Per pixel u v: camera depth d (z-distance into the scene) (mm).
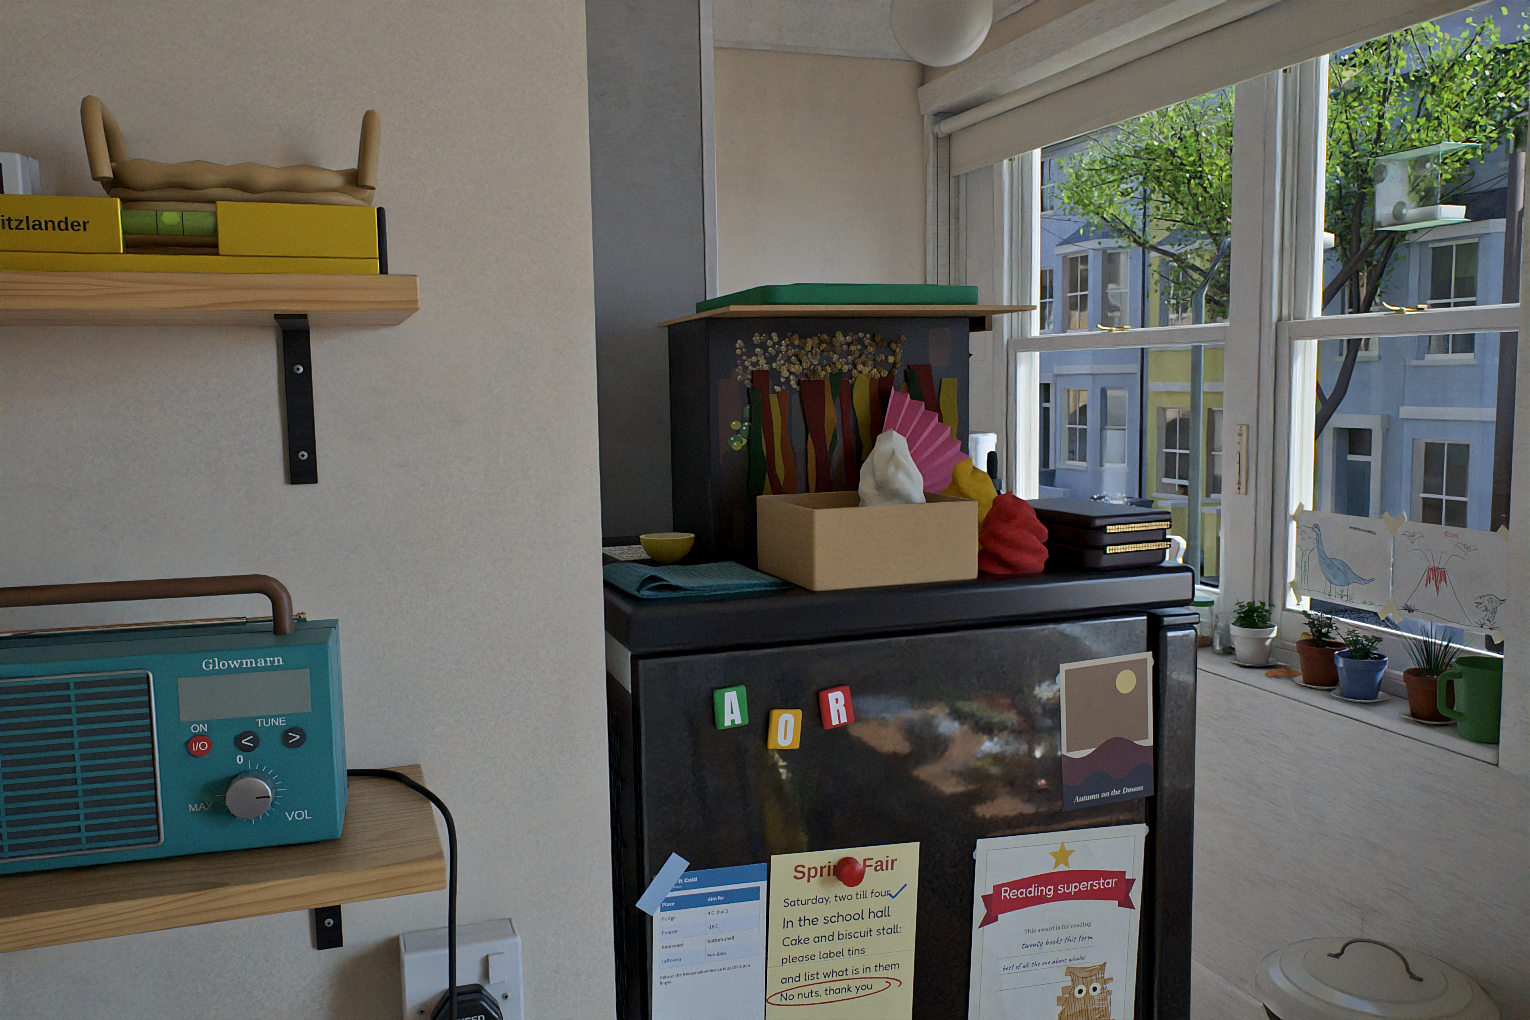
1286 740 2899
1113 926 1283
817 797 1162
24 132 820
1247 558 3183
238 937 911
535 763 971
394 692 931
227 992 912
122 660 732
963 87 4161
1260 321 3104
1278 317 3101
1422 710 2549
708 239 1721
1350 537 2927
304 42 870
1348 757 2723
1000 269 4274
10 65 814
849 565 1162
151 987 895
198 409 869
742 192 4280
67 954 875
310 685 761
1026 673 1223
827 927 1178
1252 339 3126
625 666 1148
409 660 932
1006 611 1208
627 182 1676
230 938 909
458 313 920
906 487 1239
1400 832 2599
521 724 964
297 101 872
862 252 4443
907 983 1212
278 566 896
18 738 720
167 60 843
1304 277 3065
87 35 827
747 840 1143
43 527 845
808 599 1142
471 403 929
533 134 926
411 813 832
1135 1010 1304
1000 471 4342
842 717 1155
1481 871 2418
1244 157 3120
